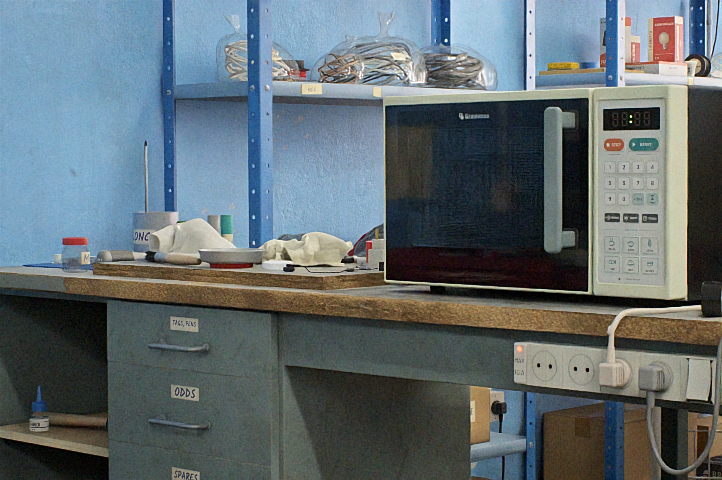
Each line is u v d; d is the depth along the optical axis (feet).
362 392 9.058
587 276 7.506
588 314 7.172
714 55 17.102
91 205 11.380
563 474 14.792
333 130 13.075
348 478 8.995
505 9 14.600
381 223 13.505
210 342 8.912
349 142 13.210
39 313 10.699
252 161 11.122
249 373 8.711
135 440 9.370
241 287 8.784
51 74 11.112
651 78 14.419
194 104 12.028
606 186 7.418
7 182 10.880
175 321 9.099
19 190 10.950
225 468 8.863
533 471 13.327
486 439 13.096
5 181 10.869
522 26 14.780
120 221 11.565
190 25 11.982
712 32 17.063
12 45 10.882
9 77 10.871
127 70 11.577
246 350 8.721
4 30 10.834
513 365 7.594
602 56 15.125
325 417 8.854
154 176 11.775
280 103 12.651
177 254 9.620
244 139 12.391
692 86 7.310
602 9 15.655
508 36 14.640
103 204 11.454
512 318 7.450
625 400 7.183
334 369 8.370
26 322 10.628
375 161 13.435
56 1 11.127
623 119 7.343
